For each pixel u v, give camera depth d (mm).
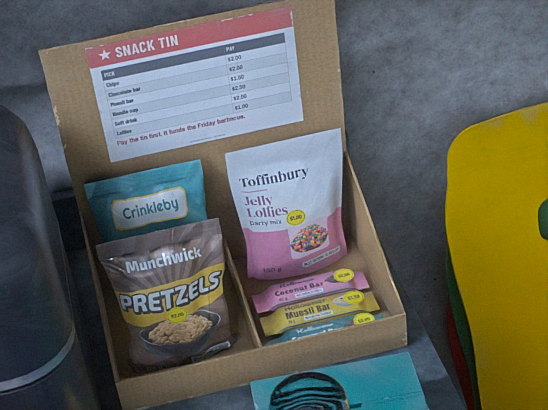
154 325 1203
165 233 1174
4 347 989
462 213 1474
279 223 1299
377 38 1372
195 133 1269
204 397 1218
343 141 1319
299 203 1294
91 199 1256
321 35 1233
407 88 1422
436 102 1444
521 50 1427
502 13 1390
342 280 1302
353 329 1214
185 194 1267
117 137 1250
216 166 1300
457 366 1605
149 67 1210
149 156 1273
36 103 1322
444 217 1554
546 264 1544
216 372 1206
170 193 1263
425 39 1387
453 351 1593
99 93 1214
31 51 1283
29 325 991
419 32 1380
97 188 1255
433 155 1490
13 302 969
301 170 1280
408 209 1532
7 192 1011
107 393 1237
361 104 1421
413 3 1355
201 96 1244
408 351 1239
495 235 1504
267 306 1298
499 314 1548
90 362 1201
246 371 1215
